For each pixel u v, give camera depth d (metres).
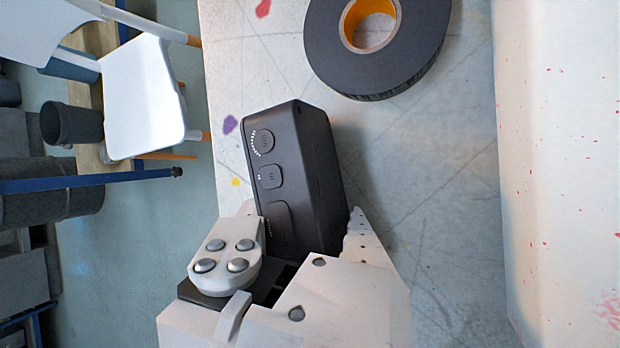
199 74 1.387
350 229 0.114
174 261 1.591
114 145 1.012
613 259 0.072
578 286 0.077
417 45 0.120
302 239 0.115
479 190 0.130
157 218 1.629
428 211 0.141
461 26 0.128
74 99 1.411
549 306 0.083
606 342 0.074
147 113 0.913
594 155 0.073
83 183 1.055
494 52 0.115
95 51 1.294
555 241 0.080
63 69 1.167
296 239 0.116
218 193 0.206
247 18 0.181
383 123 0.148
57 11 0.718
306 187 0.112
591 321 0.076
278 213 0.118
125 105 0.963
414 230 0.145
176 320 0.067
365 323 0.060
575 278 0.077
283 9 0.169
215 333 0.062
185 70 1.428
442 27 0.115
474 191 0.131
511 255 0.111
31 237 2.440
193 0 1.365
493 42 0.115
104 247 1.915
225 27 0.190
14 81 2.277
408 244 0.147
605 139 0.071
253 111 0.185
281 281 0.084
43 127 1.220
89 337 2.114
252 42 0.181
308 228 0.113
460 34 0.129
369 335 0.057
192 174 1.467
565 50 0.075
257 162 0.122
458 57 0.130
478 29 0.125
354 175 0.157
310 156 0.119
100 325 2.025
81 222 2.029
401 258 0.149
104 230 1.898
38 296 2.077
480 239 0.132
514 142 0.099
